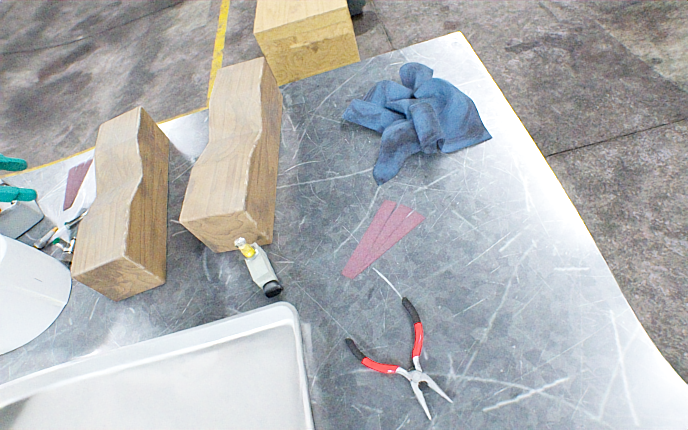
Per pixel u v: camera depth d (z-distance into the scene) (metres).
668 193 1.310
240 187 0.473
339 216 0.524
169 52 2.857
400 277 0.452
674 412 0.321
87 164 0.746
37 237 0.658
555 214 0.451
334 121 0.637
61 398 0.463
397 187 0.528
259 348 0.442
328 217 0.527
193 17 3.132
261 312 0.432
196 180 0.500
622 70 1.690
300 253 0.505
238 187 0.474
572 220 0.441
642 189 1.343
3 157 0.627
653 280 1.162
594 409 0.332
